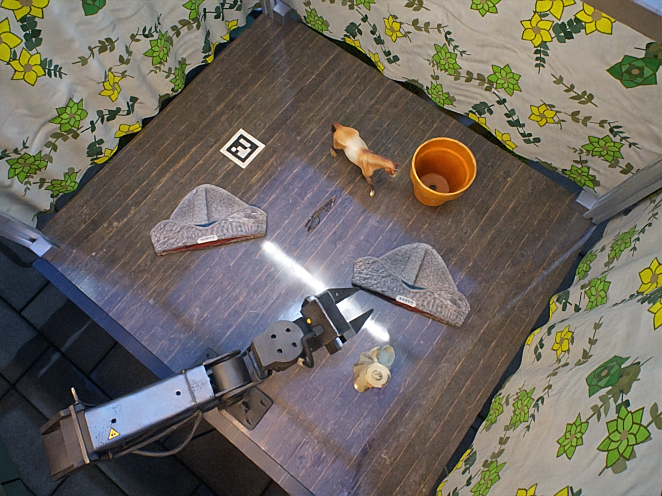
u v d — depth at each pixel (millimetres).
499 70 954
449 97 1102
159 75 1077
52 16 777
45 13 767
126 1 878
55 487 1553
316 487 881
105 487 1552
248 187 1079
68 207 1064
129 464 1574
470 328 974
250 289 1002
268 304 992
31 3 742
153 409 624
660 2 235
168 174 1090
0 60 755
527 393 794
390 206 1063
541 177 1085
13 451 1587
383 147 1111
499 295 997
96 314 989
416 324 977
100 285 1006
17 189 940
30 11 753
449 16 918
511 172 1089
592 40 758
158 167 1096
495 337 968
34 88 834
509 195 1070
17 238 955
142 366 1675
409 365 951
